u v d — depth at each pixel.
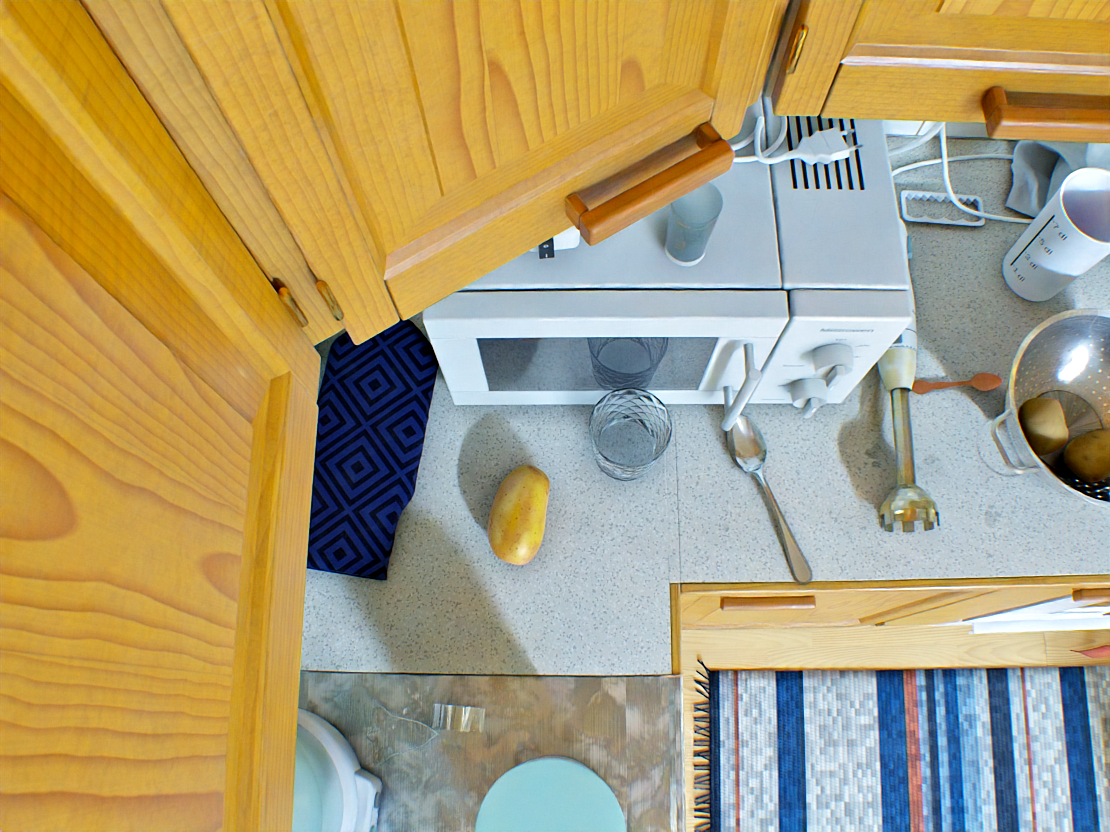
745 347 0.851
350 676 0.966
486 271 0.585
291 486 0.507
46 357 0.260
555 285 0.814
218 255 0.399
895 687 1.787
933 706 1.771
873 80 0.576
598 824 0.771
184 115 0.354
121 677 0.304
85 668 0.280
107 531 0.298
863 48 0.557
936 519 0.994
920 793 1.721
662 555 0.994
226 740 0.401
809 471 1.016
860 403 1.039
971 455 1.015
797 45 0.541
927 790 1.722
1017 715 1.757
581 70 0.451
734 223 0.826
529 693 0.955
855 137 0.850
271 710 0.463
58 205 0.272
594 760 0.931
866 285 0.804
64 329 0.270
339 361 1.050
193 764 0.363
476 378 0.951
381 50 0.366
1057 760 1.726
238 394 0.436
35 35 0.248
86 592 0.283
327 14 0.337
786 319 0.799
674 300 0.806
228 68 0.324
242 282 0.431
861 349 0.862
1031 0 0.498
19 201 0.247
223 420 0.407
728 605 1.041
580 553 0.998
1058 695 1.765
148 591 0.328
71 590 0.273
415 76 0.388
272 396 0.497
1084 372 1.002
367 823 0.867
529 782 0.784
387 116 0.407
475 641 0.973
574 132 0.507
